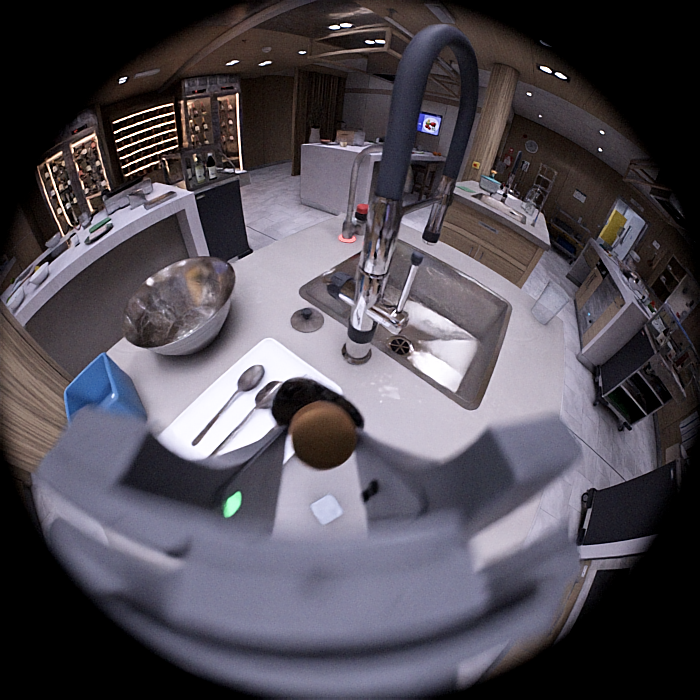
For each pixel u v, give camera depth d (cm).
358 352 42.8
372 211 23.3
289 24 74.0
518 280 150.4
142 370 38.6
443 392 43.1
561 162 268.4
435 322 82.4
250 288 55.4
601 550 42.8
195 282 47.7
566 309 233.9
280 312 51.3
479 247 157.6
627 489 58.4
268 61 176.3
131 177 235.4
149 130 209.5
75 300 84.2
